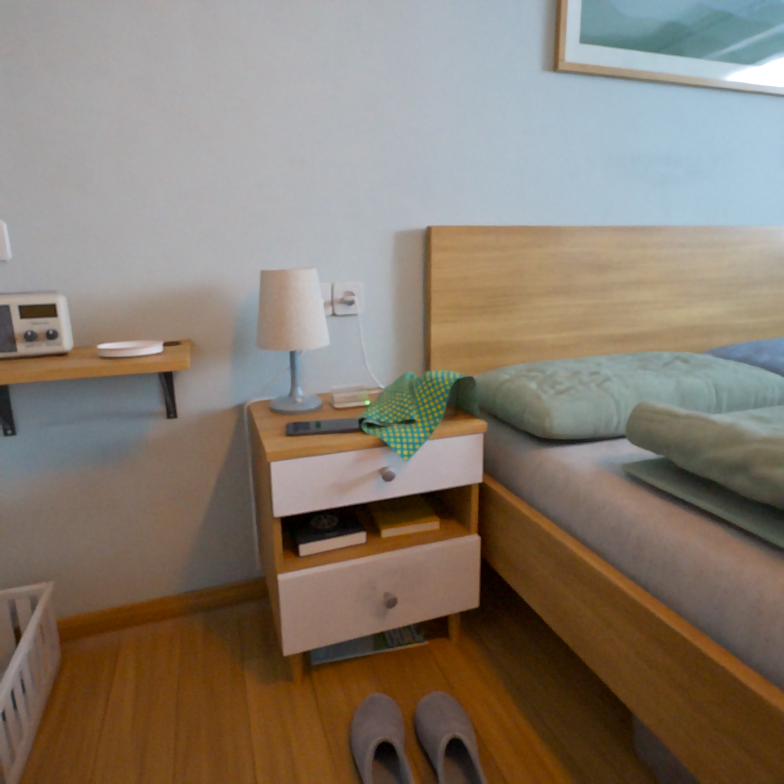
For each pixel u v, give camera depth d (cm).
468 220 141.1
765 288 175.8
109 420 122.2
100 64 107.8
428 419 105.5
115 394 121.5
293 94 120.7
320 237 129.3
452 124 134.3
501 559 114.1
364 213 131.6
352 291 133.6
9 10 101.4
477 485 113.7
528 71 138.0
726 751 65.0
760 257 172.2
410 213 135.5
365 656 120.8
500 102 137.2
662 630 73.0
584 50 141.1
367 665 118.1
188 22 111.3
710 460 78.2
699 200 164.9
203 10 111.7
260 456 112.6
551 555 96.4
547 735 100.0
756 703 60.7
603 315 156.4
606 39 142.4
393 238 135.4
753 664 65.7
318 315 114.8
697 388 118.2
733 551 72.6
